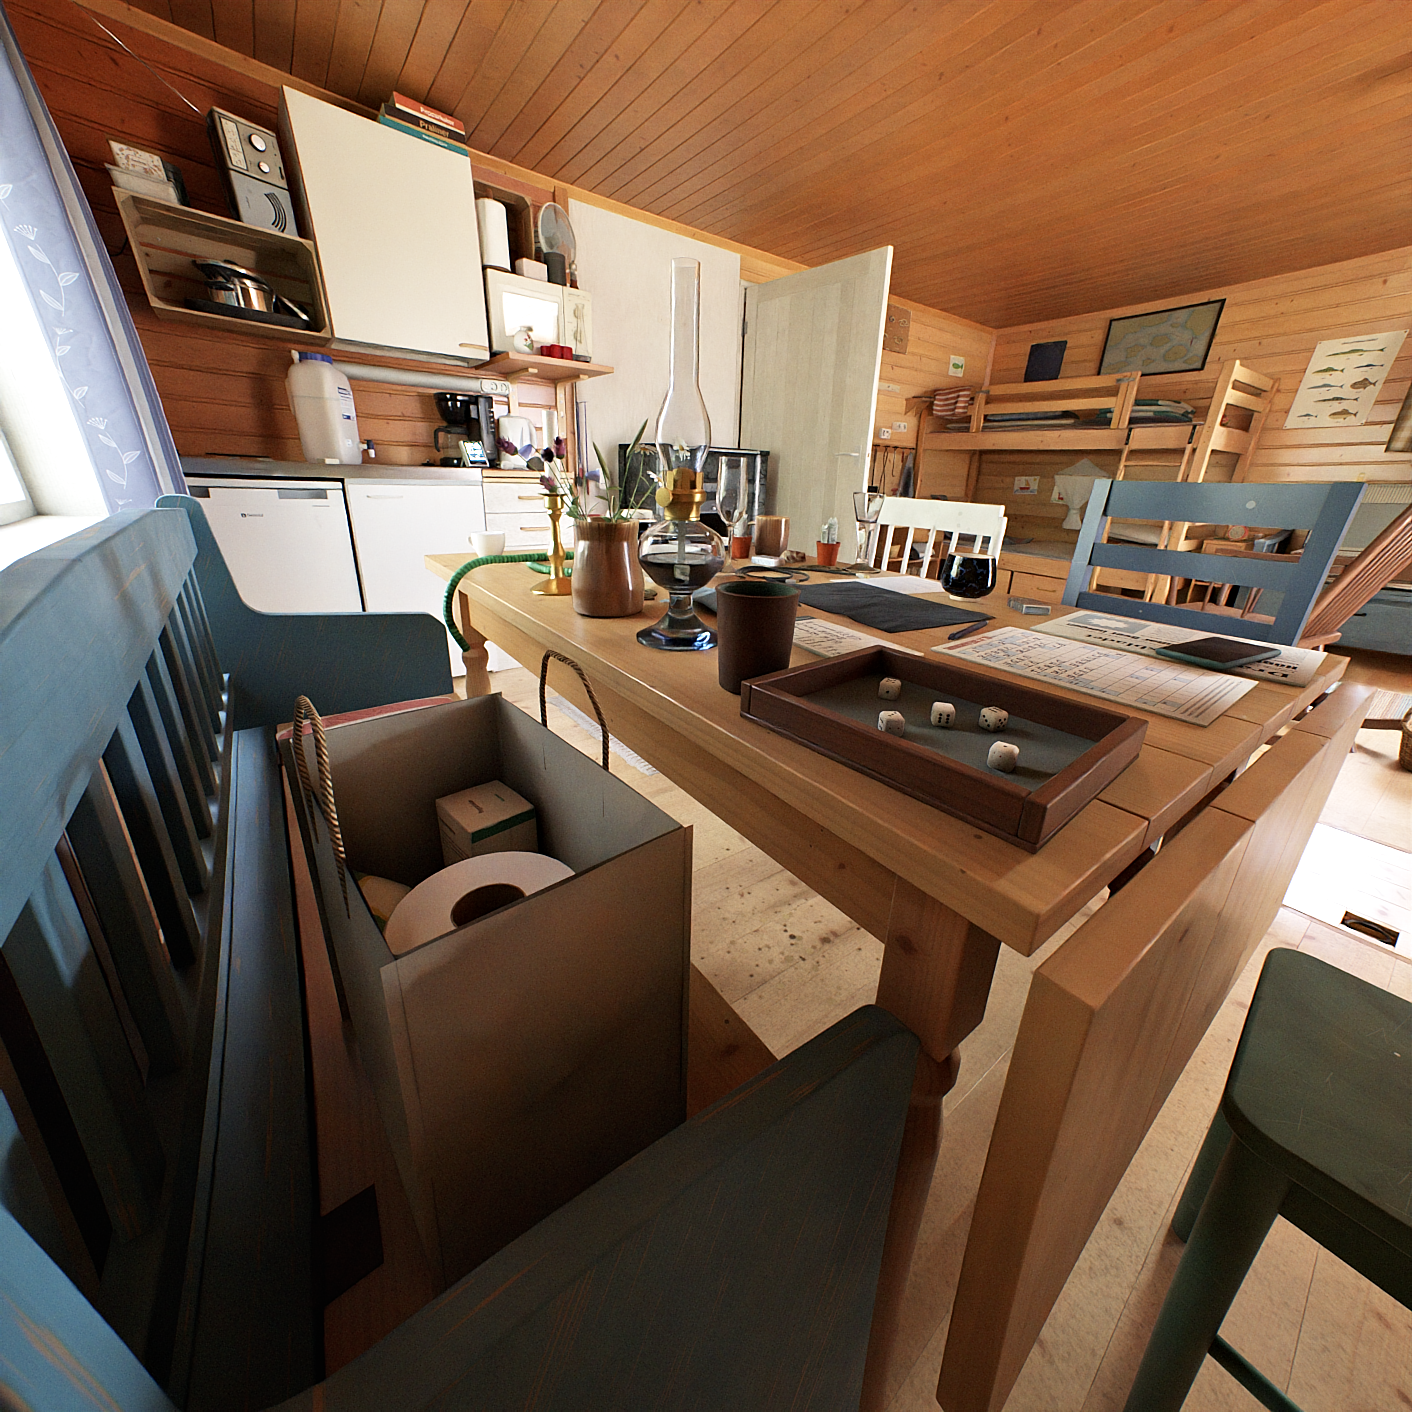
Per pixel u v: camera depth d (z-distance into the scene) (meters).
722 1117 0.279
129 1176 0.294
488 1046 0.296
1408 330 3.462
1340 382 3.665
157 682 0.541
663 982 0.381
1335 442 3.716
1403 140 2.426
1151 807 0.375
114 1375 0.147
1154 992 0.356
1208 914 0.407
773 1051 1.000
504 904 0.373
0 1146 0.200
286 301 2.222
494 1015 0.295
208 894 0.523
